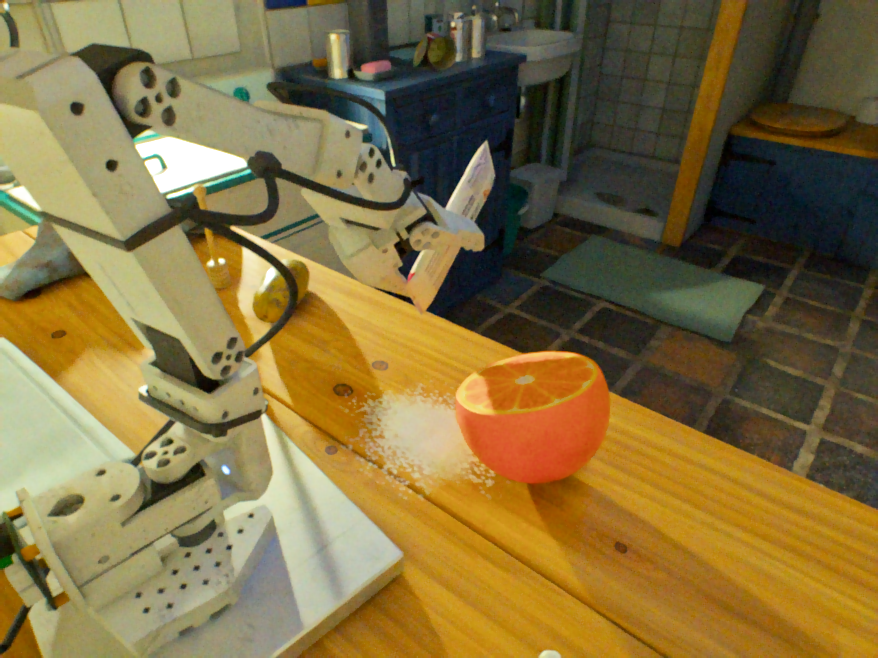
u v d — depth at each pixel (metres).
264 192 1.255
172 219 0.217
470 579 0.334
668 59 3.077
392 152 0.380
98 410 0.453
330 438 0.428
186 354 0.265
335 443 0.423
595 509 0.374
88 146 0.188
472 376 0.404
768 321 2.111
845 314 2.144
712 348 1.970
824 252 2.518
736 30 2.105
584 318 2.130
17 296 0.582
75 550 0.258
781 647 0.302
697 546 0.352
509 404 0.348
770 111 2.585
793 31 2.624
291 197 1.318
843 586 0.330
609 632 0.308
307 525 0.343
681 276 2.369
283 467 0.380
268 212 0.235
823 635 0.307
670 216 2.561
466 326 2.085
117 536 0.270
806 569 0.339
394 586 0.330
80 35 1.287
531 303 2.214
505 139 2.026
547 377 0.372
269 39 1.652
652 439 0.426
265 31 1.639
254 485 0.323
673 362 1.907
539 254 2.552
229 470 0.320
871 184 2.308
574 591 0.328
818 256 2.530
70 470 0.384
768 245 2.620
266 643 0.286
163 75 0.202
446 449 0.417
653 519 0.368
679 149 3.243
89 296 0.596
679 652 0.300
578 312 2.160
